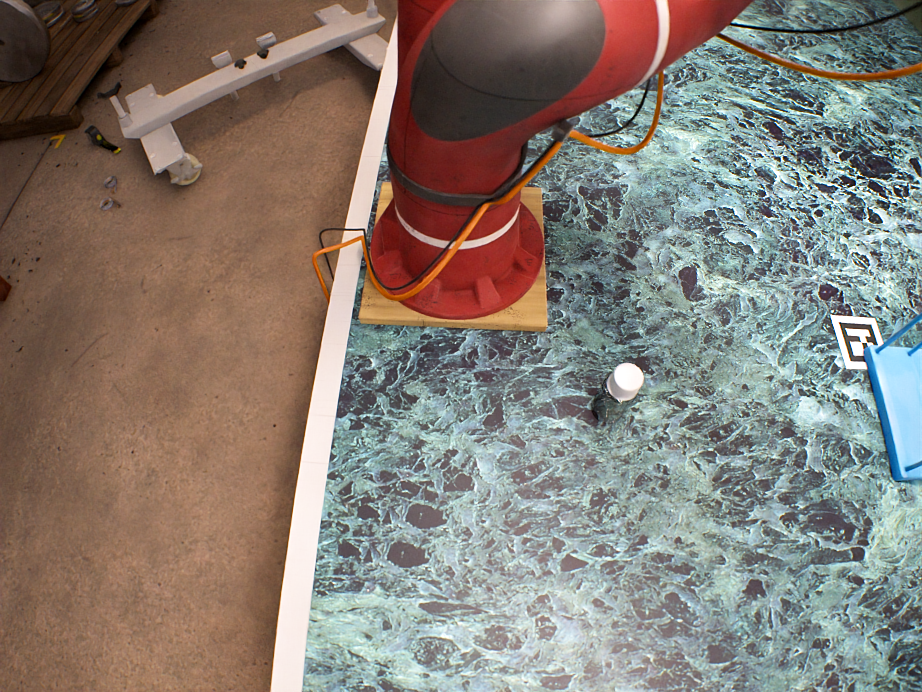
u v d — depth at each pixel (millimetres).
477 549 498
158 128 1752
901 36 1008
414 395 573
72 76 2064
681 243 671
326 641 456
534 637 459
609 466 535
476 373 585
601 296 632
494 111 338
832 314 621
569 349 598
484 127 356
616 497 520
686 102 815
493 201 454
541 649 454
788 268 655
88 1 2332
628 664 444
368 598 476
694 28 343
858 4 1075
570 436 551
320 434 556
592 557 493
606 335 607
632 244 669
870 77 307
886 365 566
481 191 460
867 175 751
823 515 502
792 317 619
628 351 597
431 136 380
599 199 705
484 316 600
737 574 479
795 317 619
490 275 594
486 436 551
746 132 784
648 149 756
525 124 357
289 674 443
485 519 512
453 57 318
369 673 443
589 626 462
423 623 466
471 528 507
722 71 867
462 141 375
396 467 536
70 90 2004
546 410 564
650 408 564
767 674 431
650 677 438
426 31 346
